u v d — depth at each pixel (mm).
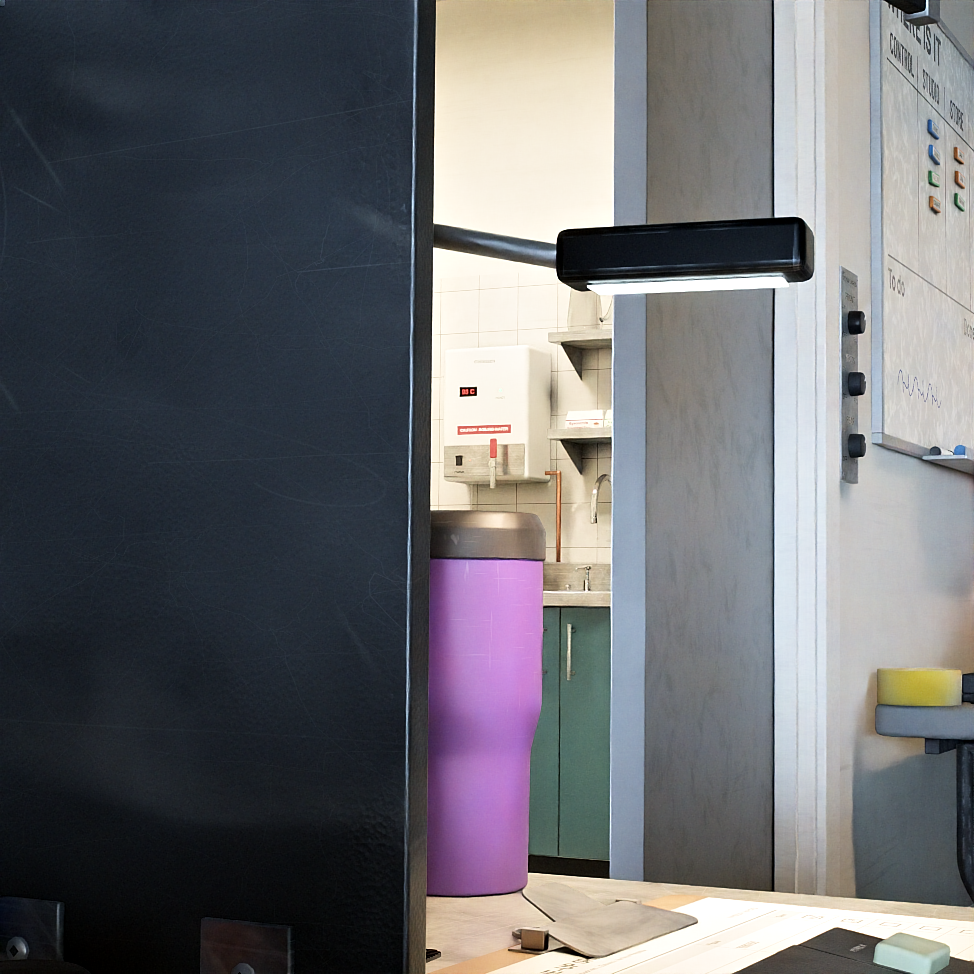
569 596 5576
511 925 768
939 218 3141
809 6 2520
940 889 3124
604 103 6298
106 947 539
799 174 2513
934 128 3090
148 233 547
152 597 539
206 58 541
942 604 3171
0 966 455
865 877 2686
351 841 505
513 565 848
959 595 3296
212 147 538
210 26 541
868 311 2756
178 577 535
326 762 510
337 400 515
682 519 2177
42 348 562
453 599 838
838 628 2522
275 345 525
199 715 529
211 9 541
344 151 518
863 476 2712
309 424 518
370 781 504
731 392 2346
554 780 5586
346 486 512
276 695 518
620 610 2078
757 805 2412
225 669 526
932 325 3077
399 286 508
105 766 543
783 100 2515
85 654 548
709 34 2296
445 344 6506
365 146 516
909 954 371
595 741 5535
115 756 541
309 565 516
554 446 6300
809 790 2459
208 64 541
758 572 2432
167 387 541
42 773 553
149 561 540
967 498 3372
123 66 554
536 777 5613
